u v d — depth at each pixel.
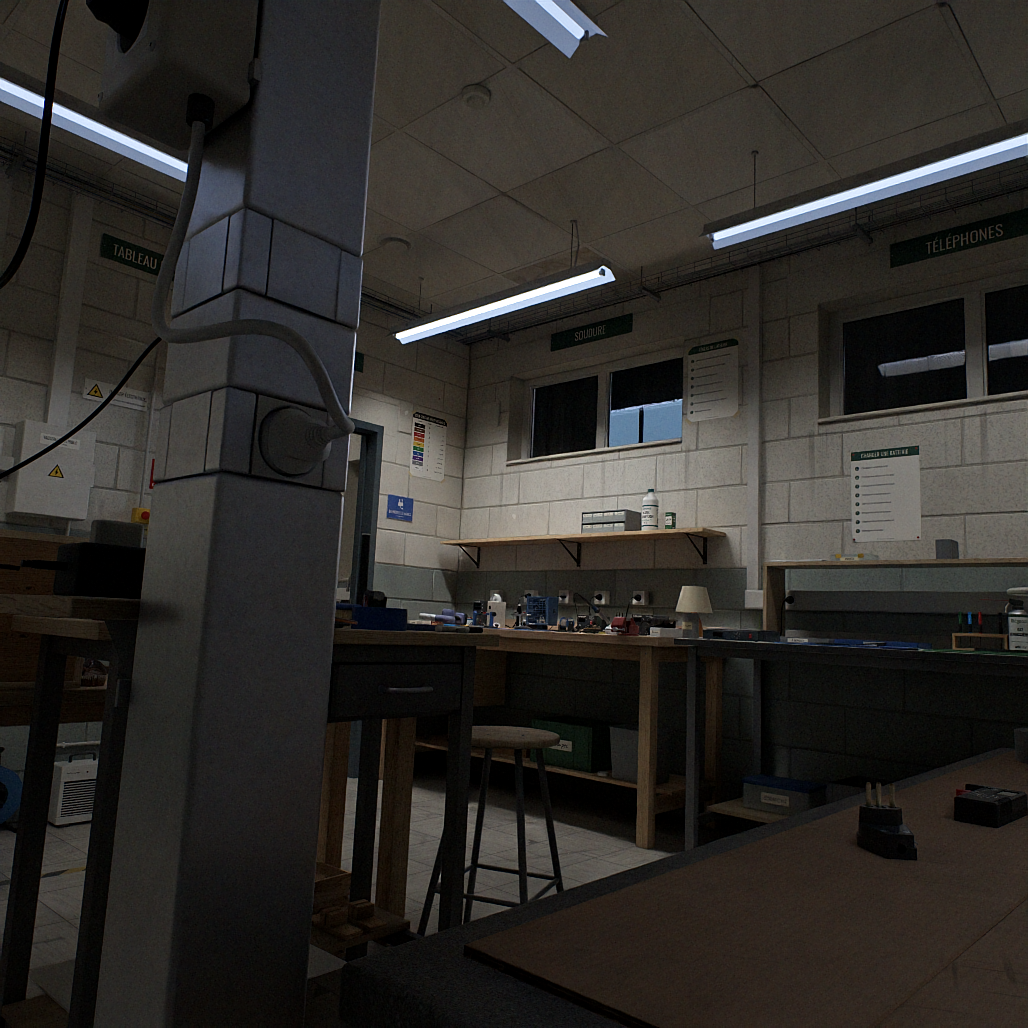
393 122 3.292
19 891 1.548
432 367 5.423
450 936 0.488
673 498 4.431
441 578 5.370
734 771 3.991
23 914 1.551
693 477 4.364
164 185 3.865
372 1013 0.422
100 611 0.452
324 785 2.623
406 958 0.453
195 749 0.404
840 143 3.297
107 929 0.437
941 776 1.122
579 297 4.949
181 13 0.422
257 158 0.450
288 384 0.455
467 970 0.441
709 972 0.437
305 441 0.435
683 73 2.927
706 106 3.100
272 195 0.455
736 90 3.005
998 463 3.403
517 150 3.447
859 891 0.591
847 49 2.772
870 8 2.589
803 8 2.601
